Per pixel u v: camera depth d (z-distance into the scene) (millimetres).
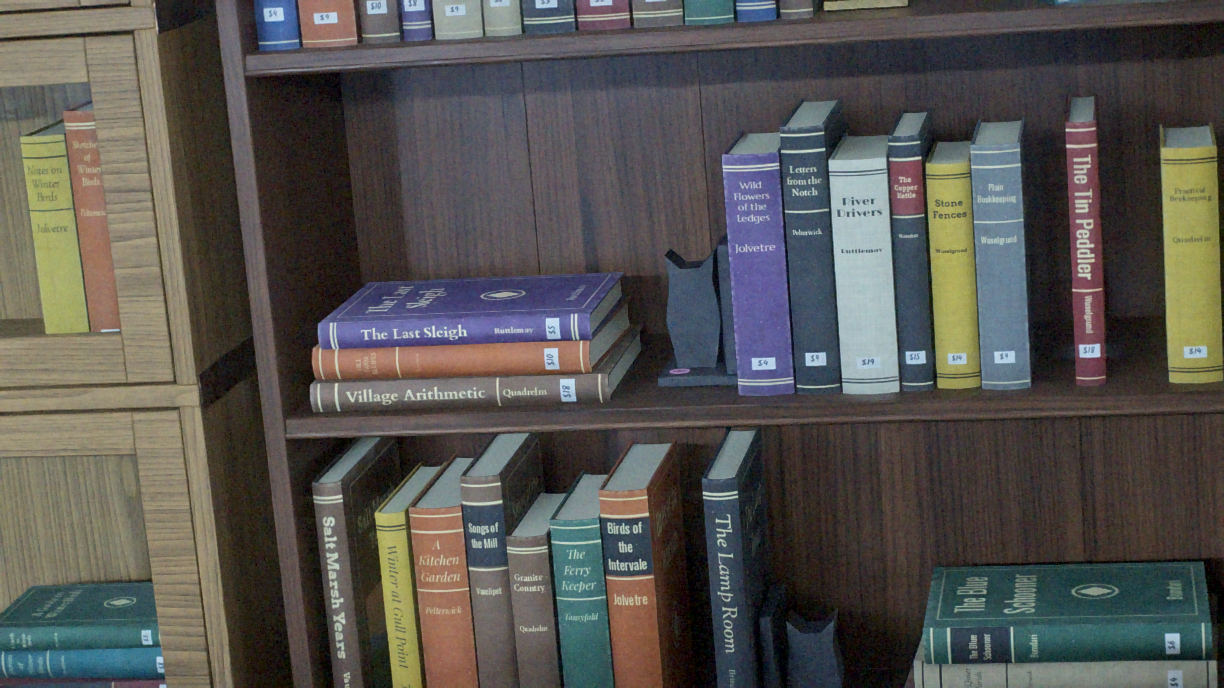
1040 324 2550
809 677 2506
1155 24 2203
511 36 2330
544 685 2468
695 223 2602
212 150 2473
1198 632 2356
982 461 2611
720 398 2377
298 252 2487
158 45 2346
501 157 2624
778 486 2654
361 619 2514
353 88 2634
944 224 2312
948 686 2414
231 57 2353
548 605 2452
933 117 2538
